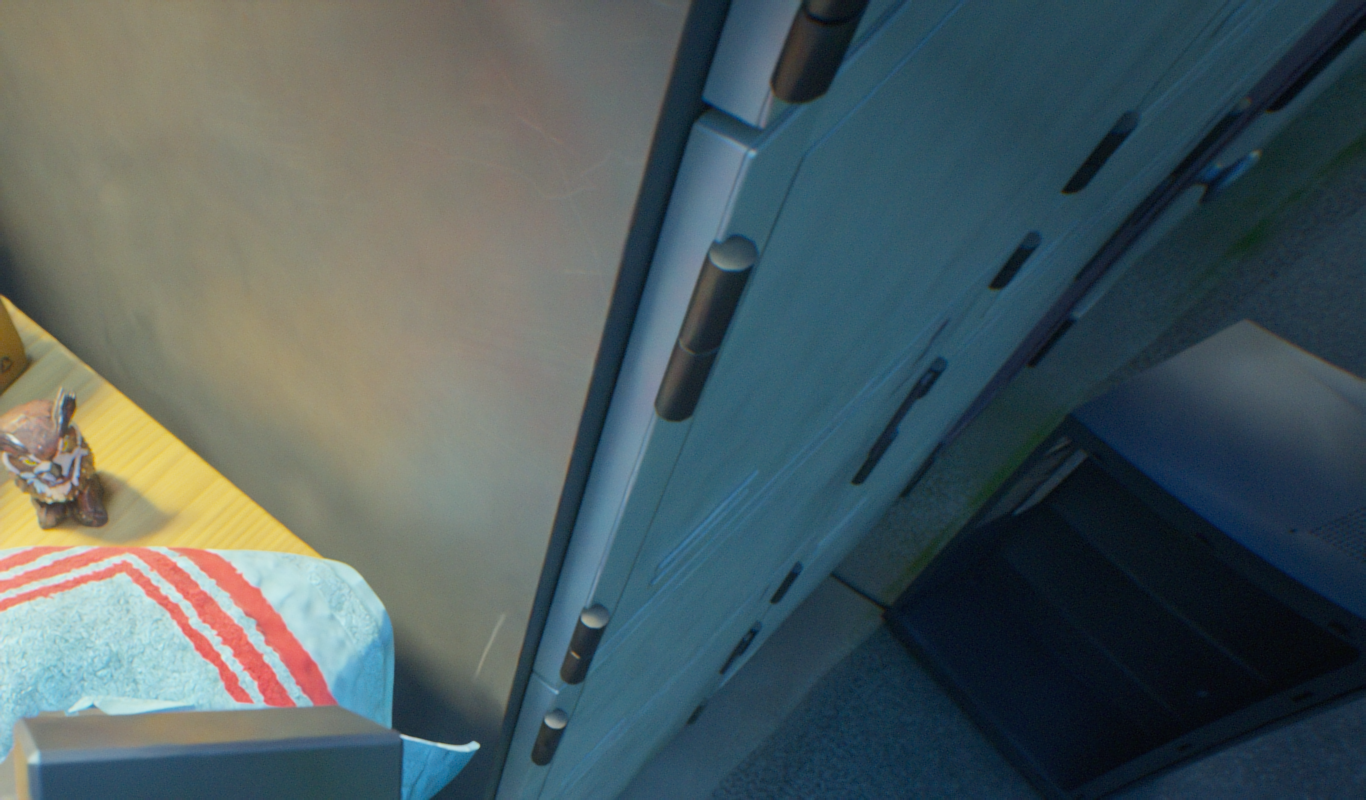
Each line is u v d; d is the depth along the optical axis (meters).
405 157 0.309
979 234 0.512
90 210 0.488
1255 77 0.875
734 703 1.446
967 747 1.404
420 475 0.435
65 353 0.558
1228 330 1.112
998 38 0.325
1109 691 1.402
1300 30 0.853
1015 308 0.847
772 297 0.329
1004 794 1.376
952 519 1.545
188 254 0.448
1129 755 1.376
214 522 0.512
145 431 0.536
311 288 0.396
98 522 0.511
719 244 0.268
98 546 0.466
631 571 0.450
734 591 0.749
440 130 0.292
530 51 0.254
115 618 0.427
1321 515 1.026
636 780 1.408
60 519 0.514
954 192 0.415
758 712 1.439
